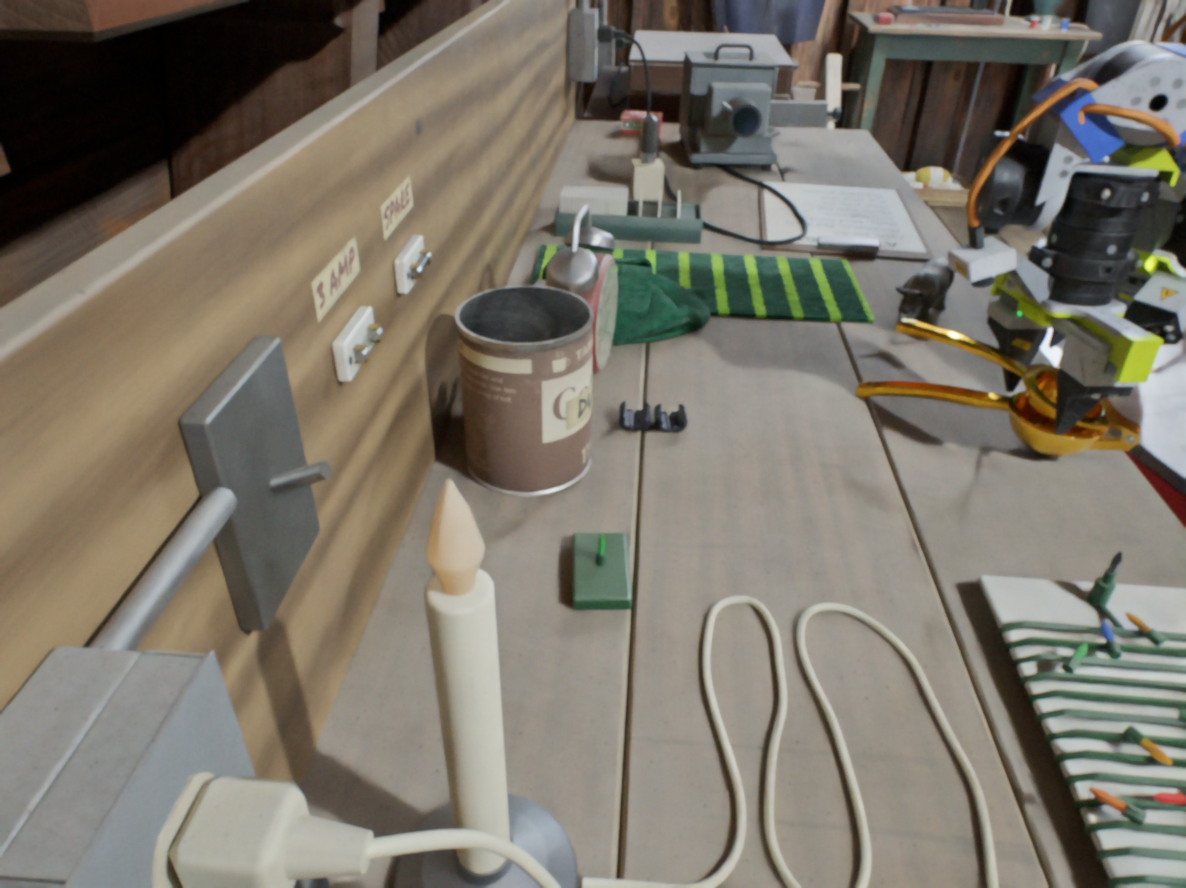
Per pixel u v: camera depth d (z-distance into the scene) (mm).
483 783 344
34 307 243
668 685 508
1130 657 513
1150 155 583
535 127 1164
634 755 467
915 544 622
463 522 276
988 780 458
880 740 478
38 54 454
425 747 468
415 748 467
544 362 597
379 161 514
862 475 694
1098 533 637
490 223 879
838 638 543
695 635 542
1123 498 675
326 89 567
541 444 635
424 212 622
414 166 589
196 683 235
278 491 361
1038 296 641
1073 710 468
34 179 472
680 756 467
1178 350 1058
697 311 901
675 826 432
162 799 221
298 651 432
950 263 649
